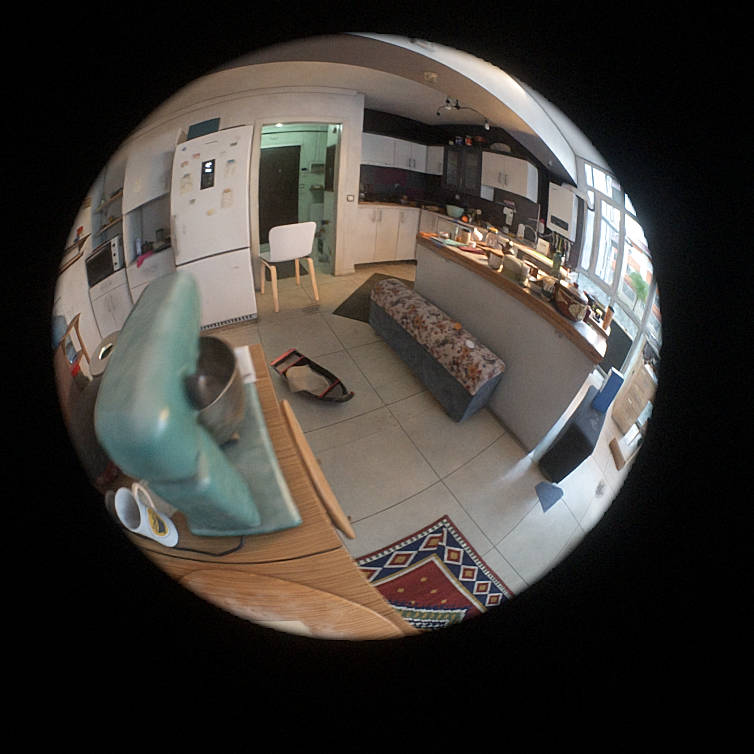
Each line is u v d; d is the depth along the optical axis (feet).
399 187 11.347
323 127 11.192
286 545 0.867
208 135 3.360
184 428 0.463
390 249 11.094
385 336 6.471
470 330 5.151
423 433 4.481
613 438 3.069
